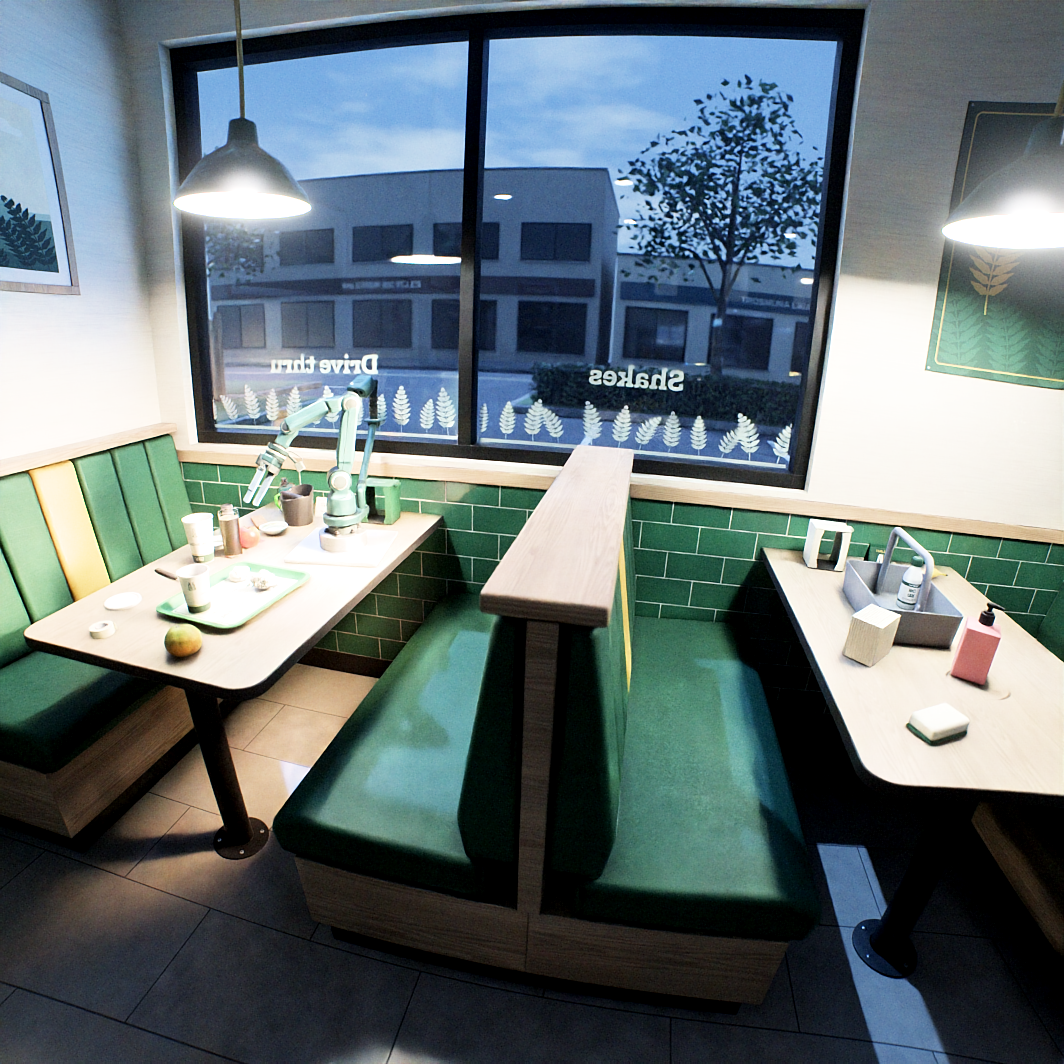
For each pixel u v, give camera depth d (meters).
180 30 1.691
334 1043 1.056
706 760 1.362
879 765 0.923
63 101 1.575
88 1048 0.998
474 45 1.624
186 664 1.114
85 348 1.799
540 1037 1.103
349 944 1.284
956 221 1.045
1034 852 1.282
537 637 0.857
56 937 1.191
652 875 1.043
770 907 0.976
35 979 1.104
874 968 1.236
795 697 2.132
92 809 1.419
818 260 1.706
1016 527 1.765
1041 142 0.965
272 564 1.630
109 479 1.876
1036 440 1.678
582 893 1.034
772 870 1.037
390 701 1.525
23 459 1.537
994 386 1.653
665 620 2.065
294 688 2.310
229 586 1.467
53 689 1.406
